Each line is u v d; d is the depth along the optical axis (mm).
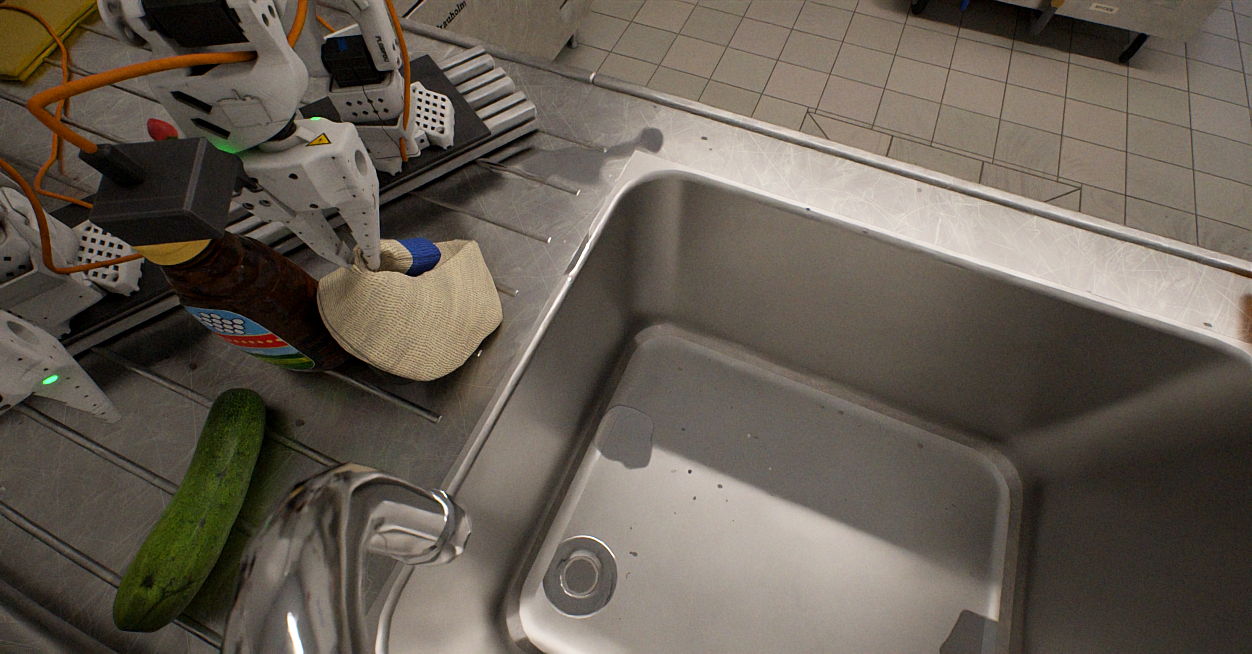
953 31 2055
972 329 573
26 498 409
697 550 711
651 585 692
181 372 457
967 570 695
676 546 713
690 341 842
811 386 805
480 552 523
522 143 576
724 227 599
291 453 424
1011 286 500
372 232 337
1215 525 462
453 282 433
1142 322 475
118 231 232
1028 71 1947
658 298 787
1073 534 618
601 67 1974
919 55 1993
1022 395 635
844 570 697
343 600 99
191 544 358
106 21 230
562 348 538
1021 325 538
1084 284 490
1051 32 2046
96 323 438
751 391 811
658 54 2006
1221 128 1810
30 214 412
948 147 1780
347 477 129
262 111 264
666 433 783
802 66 1970
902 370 695
